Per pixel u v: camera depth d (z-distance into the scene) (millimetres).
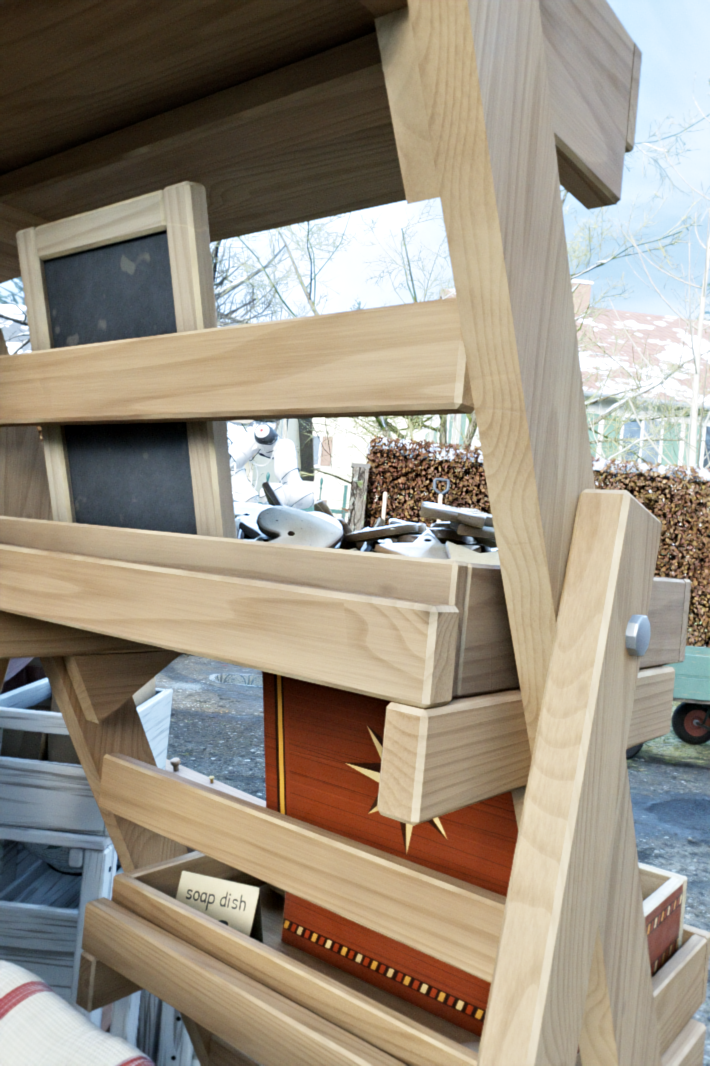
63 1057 362
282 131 397
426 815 292
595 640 303
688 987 593
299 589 329
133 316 435
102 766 626
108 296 444
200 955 560
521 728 345
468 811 517
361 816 571
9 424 485
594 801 304
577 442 323
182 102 414
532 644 329
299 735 598
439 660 293
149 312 426
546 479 304
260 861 522
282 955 538
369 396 316
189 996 548
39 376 459
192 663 5832
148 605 383
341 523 532
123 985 634
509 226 272
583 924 303
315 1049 481
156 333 426
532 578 316
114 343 419
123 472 464
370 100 362
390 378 311
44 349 482
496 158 263
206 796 556
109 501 477
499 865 508
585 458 329
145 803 593
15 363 476
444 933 439
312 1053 483
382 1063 462
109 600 401
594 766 301
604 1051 405
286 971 526
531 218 283
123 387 412
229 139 410
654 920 564
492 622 332
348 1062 467
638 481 6383
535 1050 278
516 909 293
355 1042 479
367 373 318
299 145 409
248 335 359
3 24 362
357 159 458
